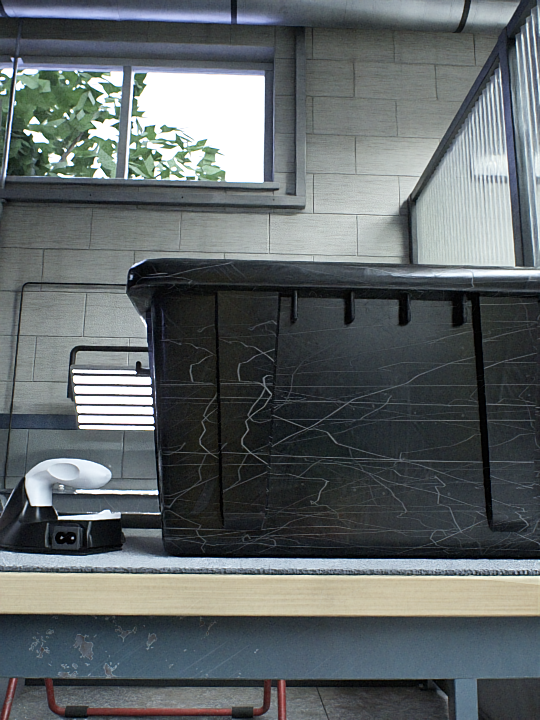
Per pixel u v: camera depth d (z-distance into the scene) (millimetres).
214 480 447
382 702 2529
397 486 452
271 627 401
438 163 2754
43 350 2973
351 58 3343
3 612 378
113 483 2864
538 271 456
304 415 455
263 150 3363
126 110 3377
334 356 460
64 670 391
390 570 395
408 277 451
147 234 3106
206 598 384
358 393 458
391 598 388
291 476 450
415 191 3053
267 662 397
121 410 2783
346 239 3139
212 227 3125
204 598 384
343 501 449
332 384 458
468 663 401
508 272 454
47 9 3083
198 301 461
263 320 453
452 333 465
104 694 2583
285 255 3110
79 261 3065
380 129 3266
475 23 3146
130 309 3028
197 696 2577
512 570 398
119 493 1950
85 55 3422
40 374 2950
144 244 3095
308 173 3206
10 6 3065
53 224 3097
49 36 3304
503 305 460
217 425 452
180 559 434
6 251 3062
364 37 3372
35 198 3072
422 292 454
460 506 452
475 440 457
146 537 616
